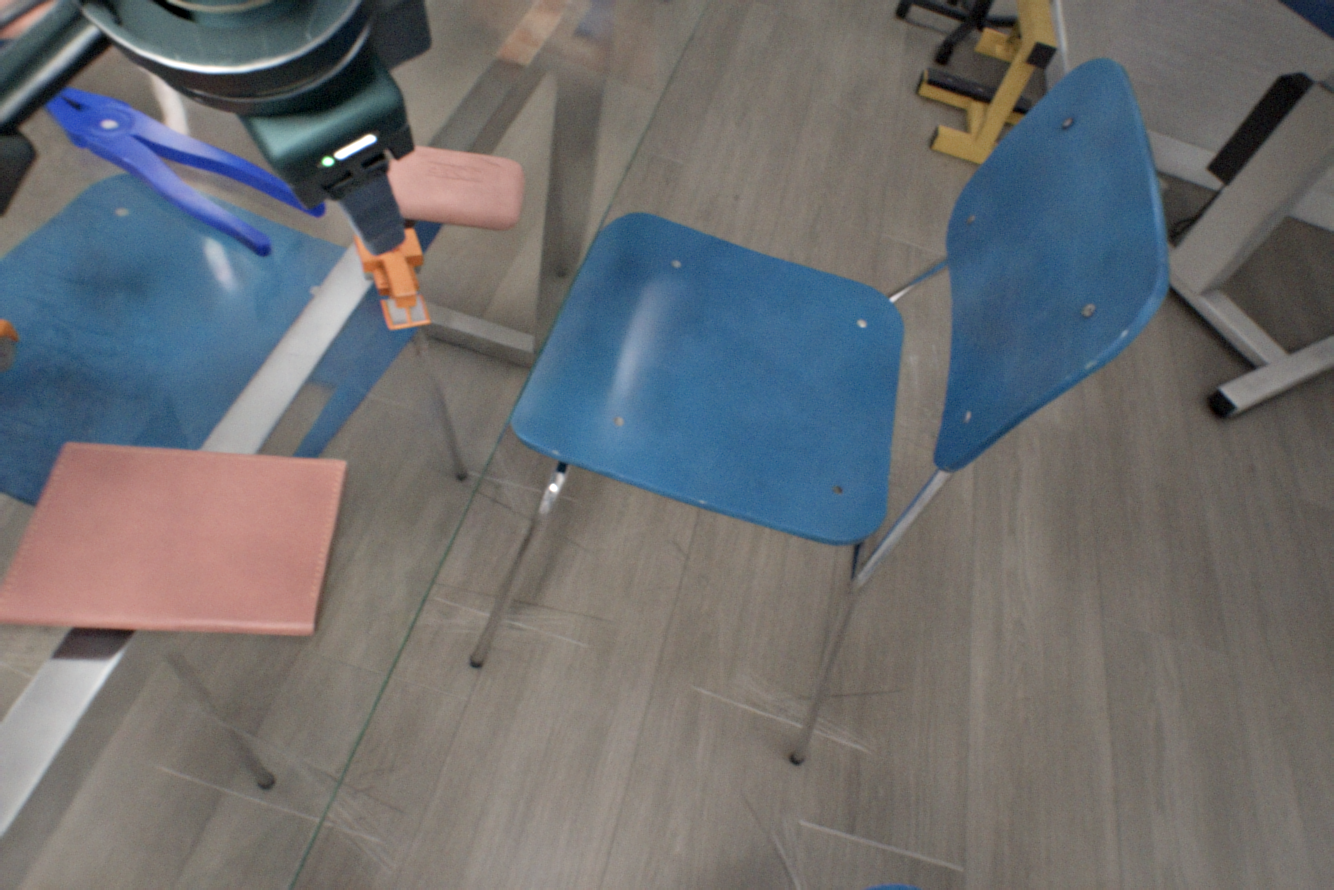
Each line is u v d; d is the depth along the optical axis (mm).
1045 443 1642
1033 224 809
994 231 877
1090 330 632
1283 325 2049
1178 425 1753
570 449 849
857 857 1120
